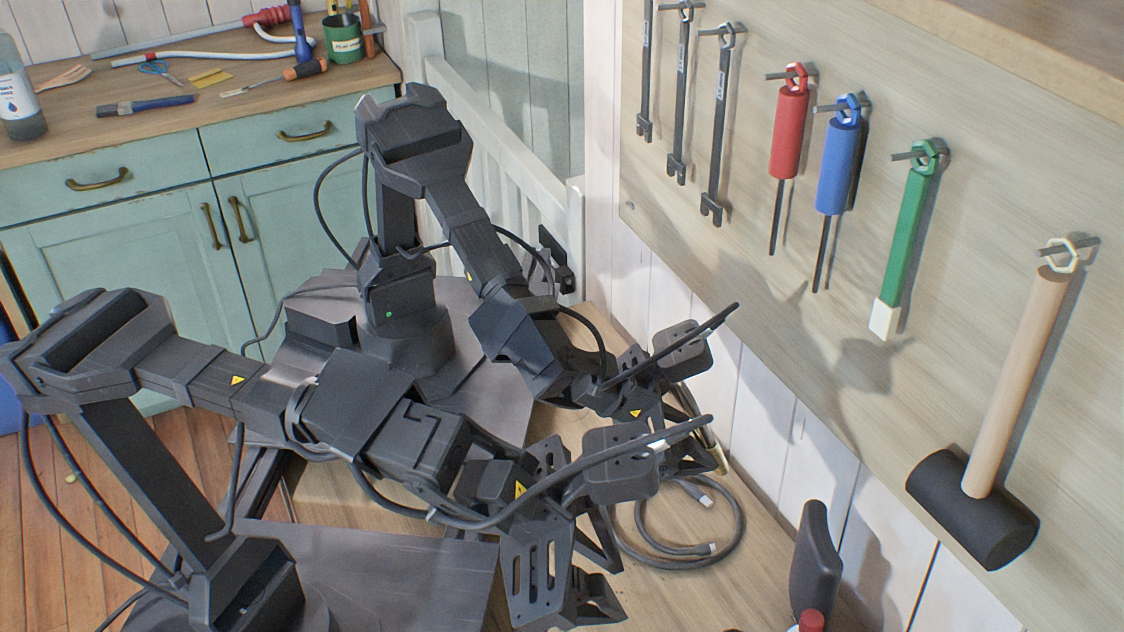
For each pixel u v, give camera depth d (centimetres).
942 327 80.2
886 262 84.3
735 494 119.6
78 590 213.2
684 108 104.3
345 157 111.0
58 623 206.7
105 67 231.0
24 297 258.9
